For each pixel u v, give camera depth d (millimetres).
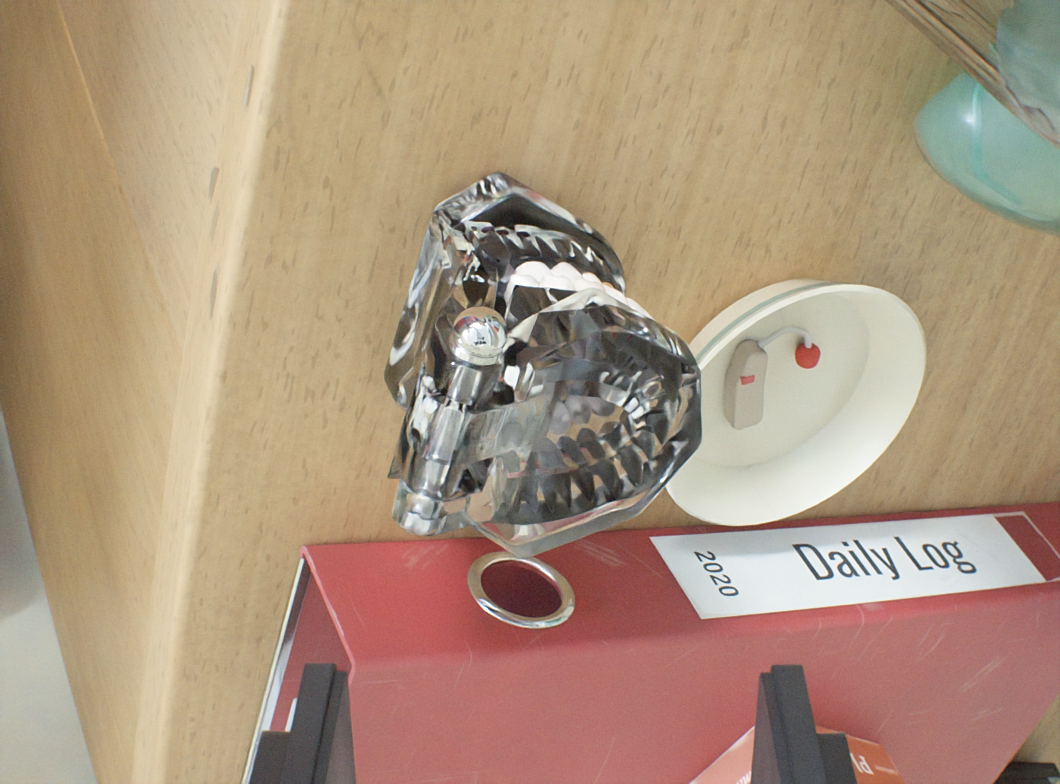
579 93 435
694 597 527
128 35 594
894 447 580
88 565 703
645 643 506
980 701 620
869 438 545
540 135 439
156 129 556
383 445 485
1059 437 619
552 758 529
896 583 565
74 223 698
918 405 571
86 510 700
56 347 747
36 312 795
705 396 518
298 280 437
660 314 496
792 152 477
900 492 598
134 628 627
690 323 503
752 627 525
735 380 509
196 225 512
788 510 545
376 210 433
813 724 267
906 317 509
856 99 473
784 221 492
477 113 426
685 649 515
